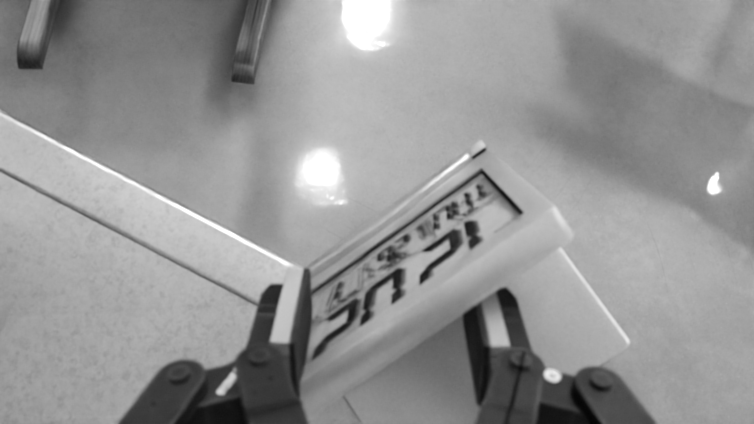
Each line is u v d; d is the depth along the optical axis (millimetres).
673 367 1217
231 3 1296
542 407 151
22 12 1261
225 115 1250
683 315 1238
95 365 390
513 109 1296
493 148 1276
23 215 404
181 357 394
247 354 155
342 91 1277
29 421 381
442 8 1328
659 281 1248
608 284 1239
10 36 1249
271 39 1287
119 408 386
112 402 386
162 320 398
